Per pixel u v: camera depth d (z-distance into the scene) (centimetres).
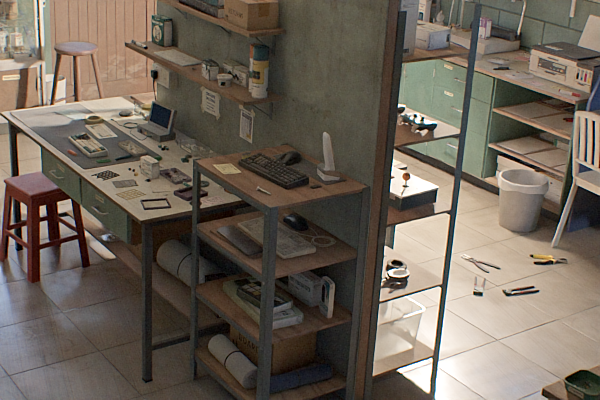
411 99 685.4
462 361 451.1
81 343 448.1
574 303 509.2
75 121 496.5
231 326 423.1
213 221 405.5
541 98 650.0
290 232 394.4
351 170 383.4
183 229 419.9
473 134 642.3
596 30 616.4
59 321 465.1
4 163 648.4
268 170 377.6
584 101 573.4
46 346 444.2
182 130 490.1
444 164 678.3
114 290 496.0
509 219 588.3
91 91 779.7
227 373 407.5
